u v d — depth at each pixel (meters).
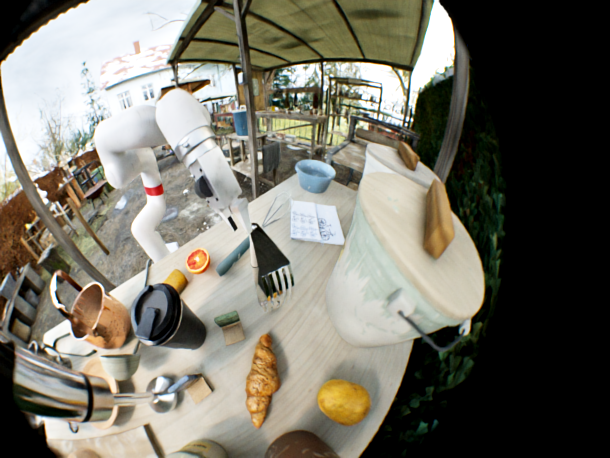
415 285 0.057
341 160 0.698
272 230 0.460
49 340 0.158
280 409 0.135
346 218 0.435
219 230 0.498
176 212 1.995
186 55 1.758
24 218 1.079
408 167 0.181
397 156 0.237
